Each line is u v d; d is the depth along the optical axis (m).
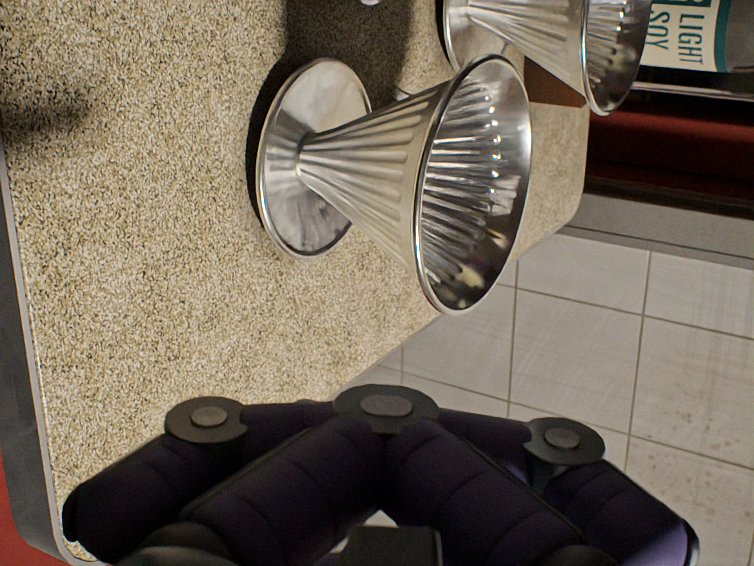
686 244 0.968
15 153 0.343
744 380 1.051
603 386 1.141
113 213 0.389
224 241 0.453
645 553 0.191
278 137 0.457
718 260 0.957
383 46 0.538
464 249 0.490
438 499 0.197
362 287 0.572
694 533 0.197
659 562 0.191
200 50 0.413
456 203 0.498
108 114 0.376
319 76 0.474
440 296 0.449
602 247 1.084
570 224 1.025
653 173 1.073
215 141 0.433
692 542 0.196
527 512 0.189
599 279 1.099
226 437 0.208
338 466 0.201
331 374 0.562
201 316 0.450
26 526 0.407
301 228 0.490
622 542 0.193
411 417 0.218
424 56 0.580
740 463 1.085
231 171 0.447
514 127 0.483
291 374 0.525
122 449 0.422
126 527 0.189
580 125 0.839
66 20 0.350
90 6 0.358
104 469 0.199
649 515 0.195
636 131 1.083
